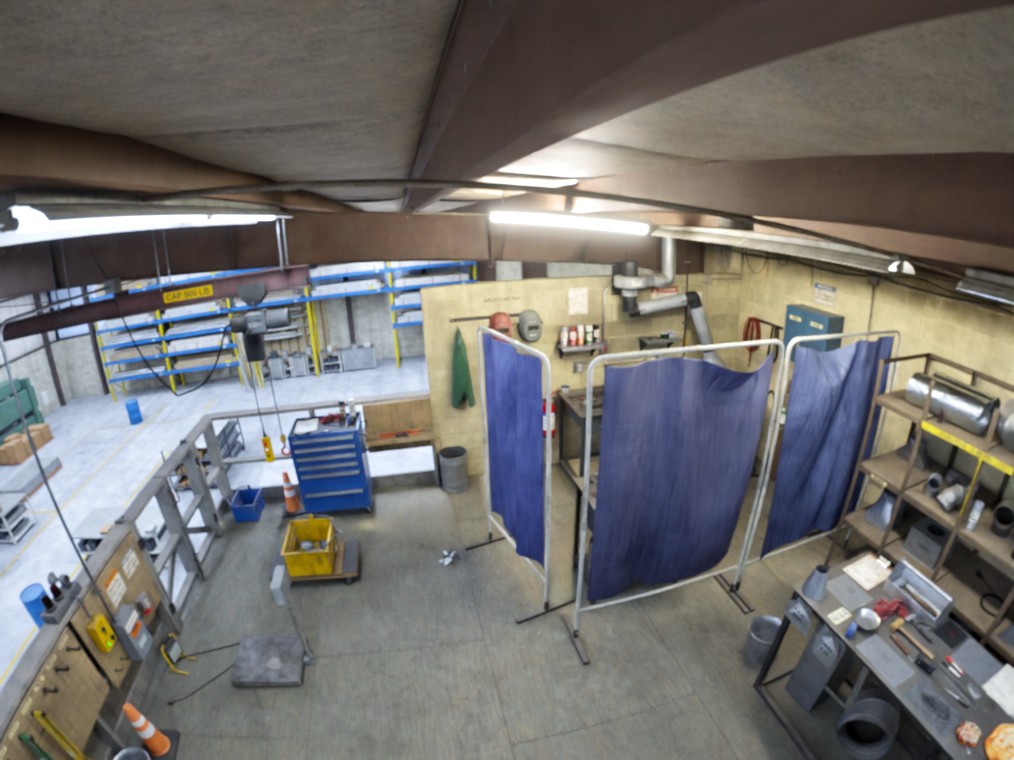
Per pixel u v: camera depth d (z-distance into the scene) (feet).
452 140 4.232
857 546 11.544
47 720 4.414
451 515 15.434
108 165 3.140
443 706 8.615
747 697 7.887
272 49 1.643
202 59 1.571
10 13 0.729
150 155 3.894
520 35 1.740
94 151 2.894
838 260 6.289
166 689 8.262
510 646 10.170
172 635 9.894
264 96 2.282
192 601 11.198
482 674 9.420
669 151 3.902
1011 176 1.760
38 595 18.848
